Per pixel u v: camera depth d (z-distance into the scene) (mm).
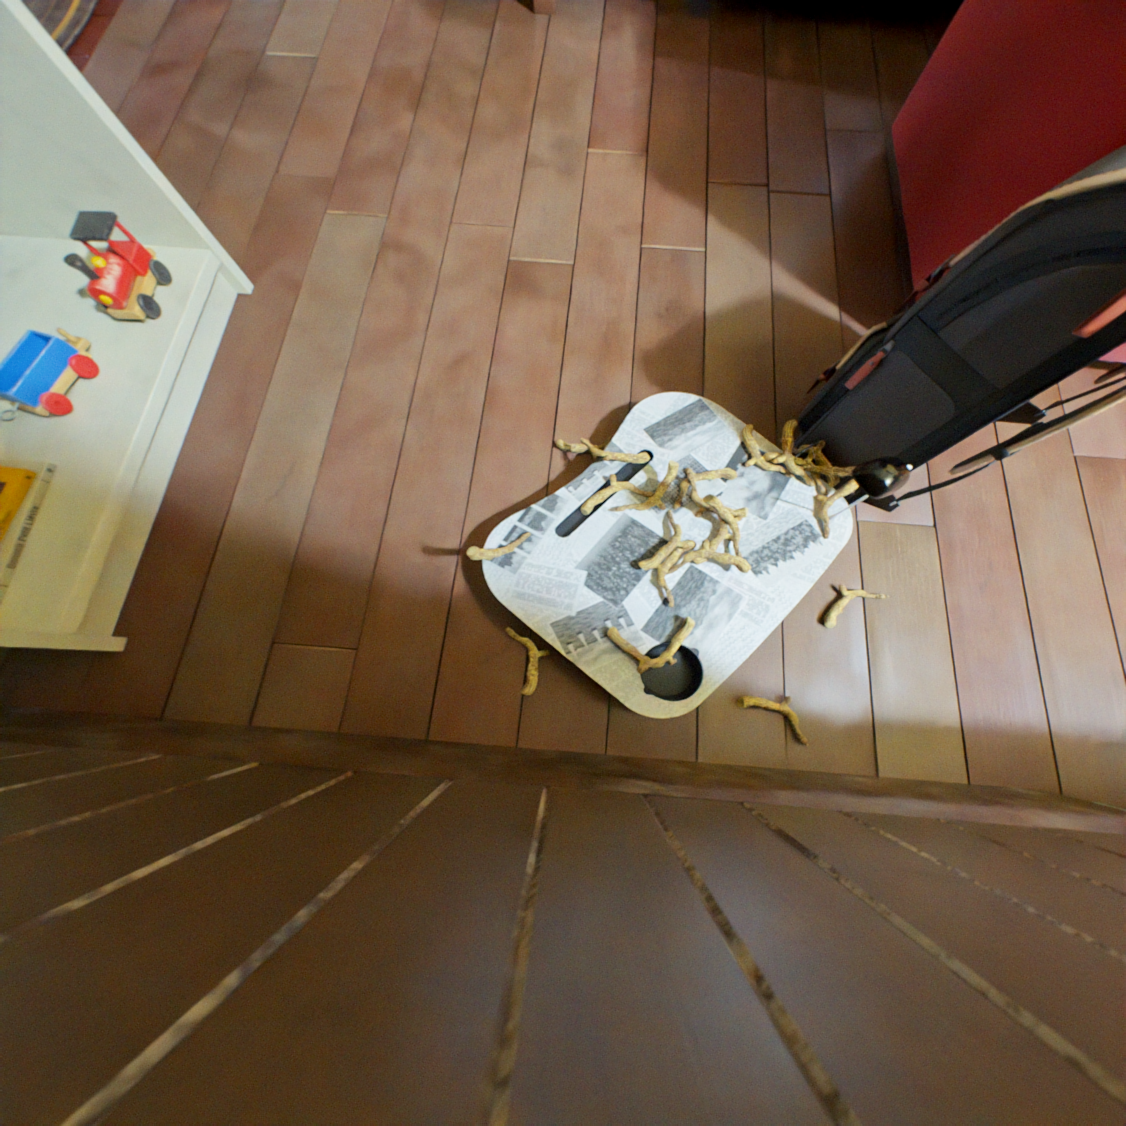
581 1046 124
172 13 918
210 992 133
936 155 675
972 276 365
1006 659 585
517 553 558
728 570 555
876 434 505
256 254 752
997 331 369
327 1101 103
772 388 692
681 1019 137
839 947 182
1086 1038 141
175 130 828
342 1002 133
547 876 223
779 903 215
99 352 602
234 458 651
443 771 409
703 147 829
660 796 392
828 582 610
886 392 469
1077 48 478
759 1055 126
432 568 610
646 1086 113
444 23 917
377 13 925
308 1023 124
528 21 922
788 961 170
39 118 501
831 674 577
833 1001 150
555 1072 115
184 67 874
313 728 554
